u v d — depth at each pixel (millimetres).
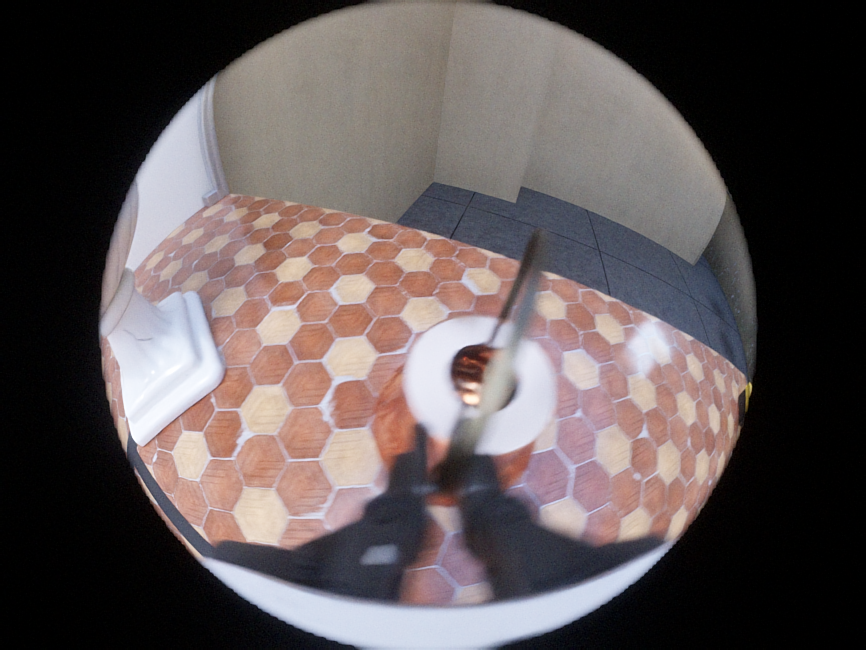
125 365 139
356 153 1109
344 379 237
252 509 155
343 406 221
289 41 397
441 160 2297
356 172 1181
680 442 211
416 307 298
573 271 1800
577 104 1800
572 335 295
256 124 543
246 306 276
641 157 1884
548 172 2477
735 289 1919
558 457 207
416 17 821
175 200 347
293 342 254
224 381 218
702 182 1585
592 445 214
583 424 227
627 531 157
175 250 335
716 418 226
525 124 1794
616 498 180
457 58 1499
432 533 165
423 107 1565
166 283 287
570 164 2314
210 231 369
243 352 240
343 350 255
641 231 2479
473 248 378
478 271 347
